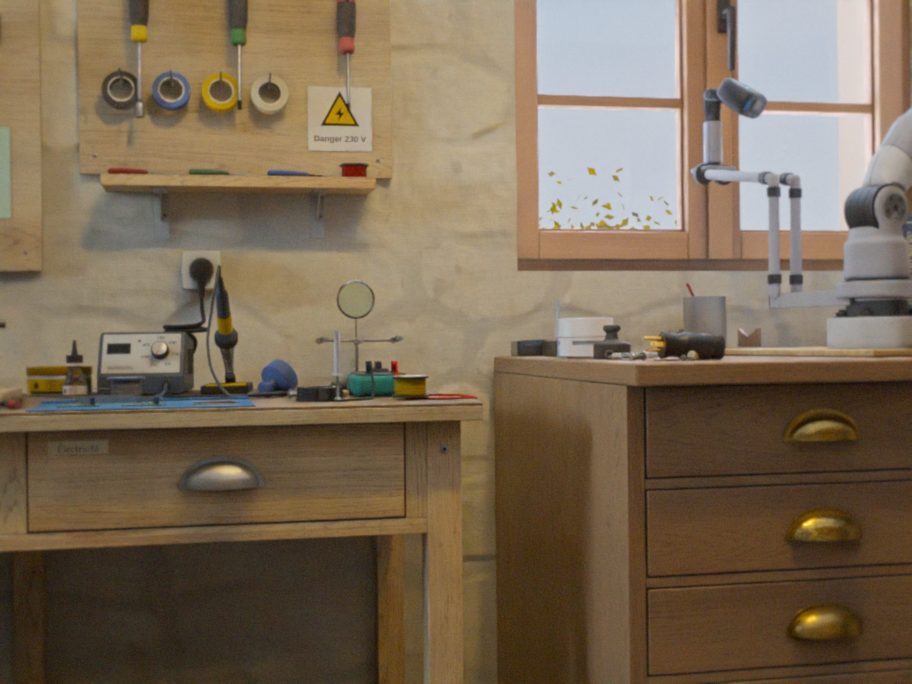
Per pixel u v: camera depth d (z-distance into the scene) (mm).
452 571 1568
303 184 2003
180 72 2044
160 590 2055
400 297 2138
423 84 2141
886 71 2510
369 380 1714
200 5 2050
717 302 2129
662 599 1470
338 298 2015
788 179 2000
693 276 2245
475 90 2160
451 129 2152
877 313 1803
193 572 2066
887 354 1604
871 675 1525
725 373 1450
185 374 1873
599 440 1566
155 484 1495
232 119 2060
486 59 2167
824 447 1512
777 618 1500
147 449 1493
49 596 2018
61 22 2021
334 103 2093
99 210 2035
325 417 1506
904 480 1542
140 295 2046
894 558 1531
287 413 1497
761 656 1495
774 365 1463
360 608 2117
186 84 2014
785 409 1502
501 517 2103
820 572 1512
